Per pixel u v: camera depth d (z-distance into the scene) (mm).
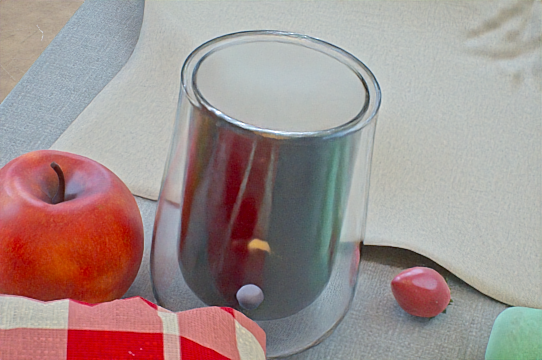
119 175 671
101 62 750
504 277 644
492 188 700
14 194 557
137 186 666
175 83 721
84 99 721
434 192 688
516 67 795
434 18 821
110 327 465
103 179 572
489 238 667
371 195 674
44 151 582
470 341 609
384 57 786
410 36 808
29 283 554
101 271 560
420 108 743
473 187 698
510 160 721
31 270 552
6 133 689
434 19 821
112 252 560
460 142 727
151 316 480
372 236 644
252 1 819
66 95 722
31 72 737
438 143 720
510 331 570
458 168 708
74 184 577
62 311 473
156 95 721
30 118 702
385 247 654
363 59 781
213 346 477
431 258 630
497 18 819
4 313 470
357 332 605
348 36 800
